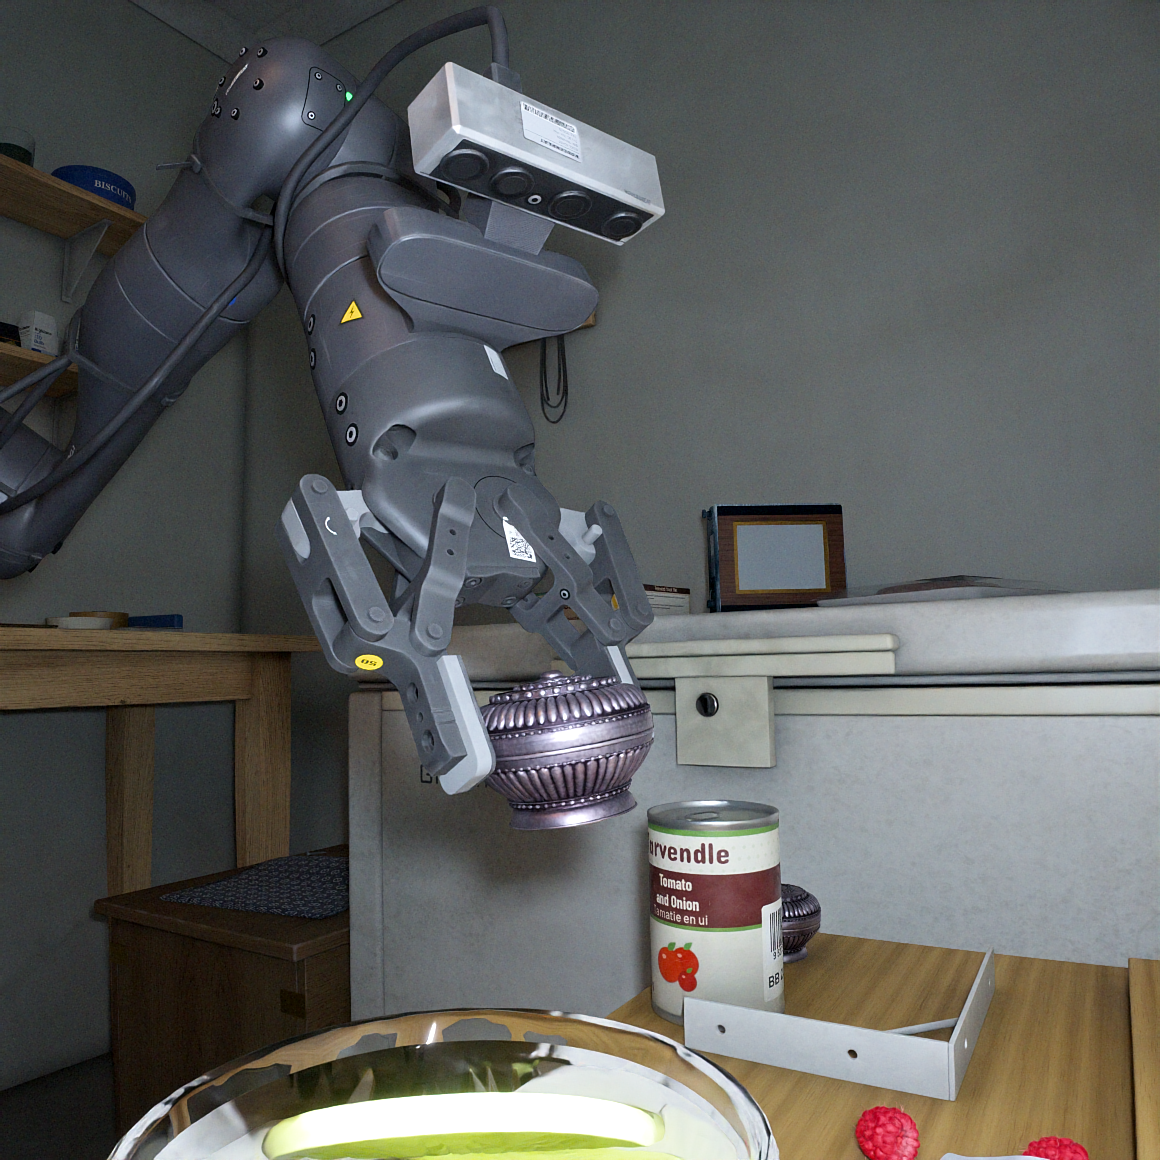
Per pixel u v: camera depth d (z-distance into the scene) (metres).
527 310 0.324
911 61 1.405
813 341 1.463
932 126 1.381
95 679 1.331
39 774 1.738
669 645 0.777
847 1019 0.462
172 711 2.009
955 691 0.680
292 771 2.051
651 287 1.635
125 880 1.764
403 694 0.269
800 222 1.489
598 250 1.704
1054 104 1.285
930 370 1.359
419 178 0.412
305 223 0.353
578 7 1.775
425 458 0.312
